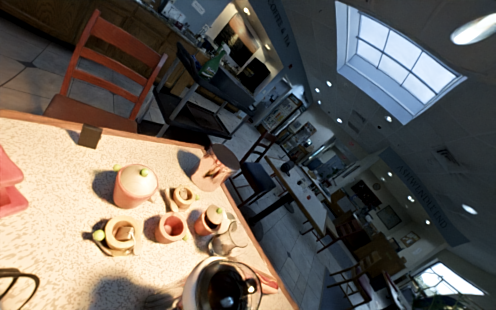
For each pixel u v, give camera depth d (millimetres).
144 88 749
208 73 957
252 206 1974
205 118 1497
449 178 1900
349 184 6018
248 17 3113
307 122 6963
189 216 351
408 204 3976
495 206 1415
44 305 103
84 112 567
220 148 454
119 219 208
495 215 1500
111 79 1558
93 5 1051
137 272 200
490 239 1857
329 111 6117
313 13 2260
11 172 99
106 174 268
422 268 3690
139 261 214
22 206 123
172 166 422
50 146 204
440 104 1362
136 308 161
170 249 266
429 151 2147
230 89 1126
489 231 1753
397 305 1127
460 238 2322
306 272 1758
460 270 2877
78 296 120
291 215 2695
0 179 93
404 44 1972
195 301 112
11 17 871
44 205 150
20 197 125
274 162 1329
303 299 1362
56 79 939
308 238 2527
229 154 471
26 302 95
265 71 4245
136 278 193
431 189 2774
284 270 1513
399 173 3401
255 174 1531
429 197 2905
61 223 159
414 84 2256
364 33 2422
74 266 139
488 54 754
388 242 3340
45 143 197
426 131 1939
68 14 961
